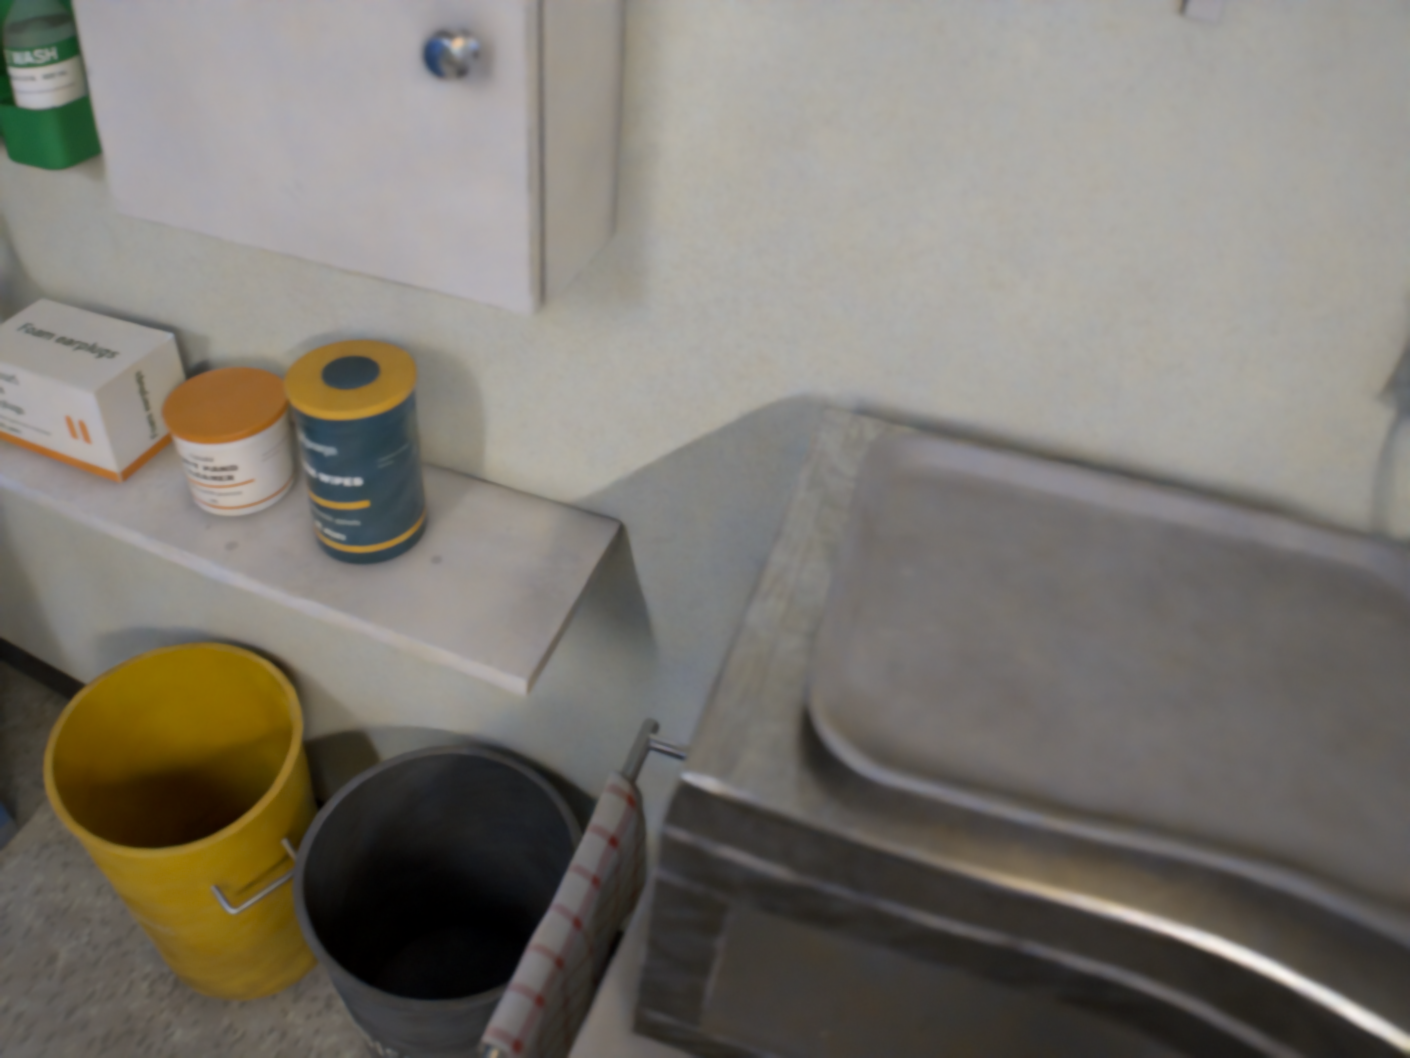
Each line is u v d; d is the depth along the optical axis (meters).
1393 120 0.568
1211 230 0.652
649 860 1.331
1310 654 0.558
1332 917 0.431
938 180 0.710
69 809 1.229
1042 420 0.775
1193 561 0.629
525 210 0.666
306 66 0.675
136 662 1.382
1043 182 0.682
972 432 0.804
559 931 0.789
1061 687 0.543
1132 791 0.484
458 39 0.589
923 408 0.811
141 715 1.426
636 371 0.907
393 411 0.871
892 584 0.608
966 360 0.774
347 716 1.446
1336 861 0.448
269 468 0.988
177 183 0.782
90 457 1.030
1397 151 0.575
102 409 0.983
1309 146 0.597
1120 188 0.663
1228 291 0.667
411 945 1.493
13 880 1.546
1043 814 0.455
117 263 1.119
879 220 0.743
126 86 0.751
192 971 1.363
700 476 0.942
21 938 1.468
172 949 1.321
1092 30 0.620
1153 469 0.758
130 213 0.823
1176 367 0.710
